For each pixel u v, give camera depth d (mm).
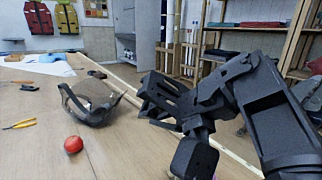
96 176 503
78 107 767
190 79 3286
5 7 3221
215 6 2699
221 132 1764
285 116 127
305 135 112
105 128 740
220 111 189
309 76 1665
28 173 508
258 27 1837
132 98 1026
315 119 1582
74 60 2151
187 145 177
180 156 178
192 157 168
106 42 4561
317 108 1182
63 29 3786
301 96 1244
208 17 2853
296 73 1769
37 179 489
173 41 3576
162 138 683
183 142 184
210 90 184
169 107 219
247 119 143
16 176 497
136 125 768
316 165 99
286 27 1745
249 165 557
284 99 142
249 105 152
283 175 102
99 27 4329
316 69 1505
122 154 592
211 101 182
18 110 876
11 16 3311
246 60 165
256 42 2301
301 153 106
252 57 167
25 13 3324
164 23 3560
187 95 234
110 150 610
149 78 212
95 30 4298
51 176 500
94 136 685
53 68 1730
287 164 104
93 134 697
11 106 916
